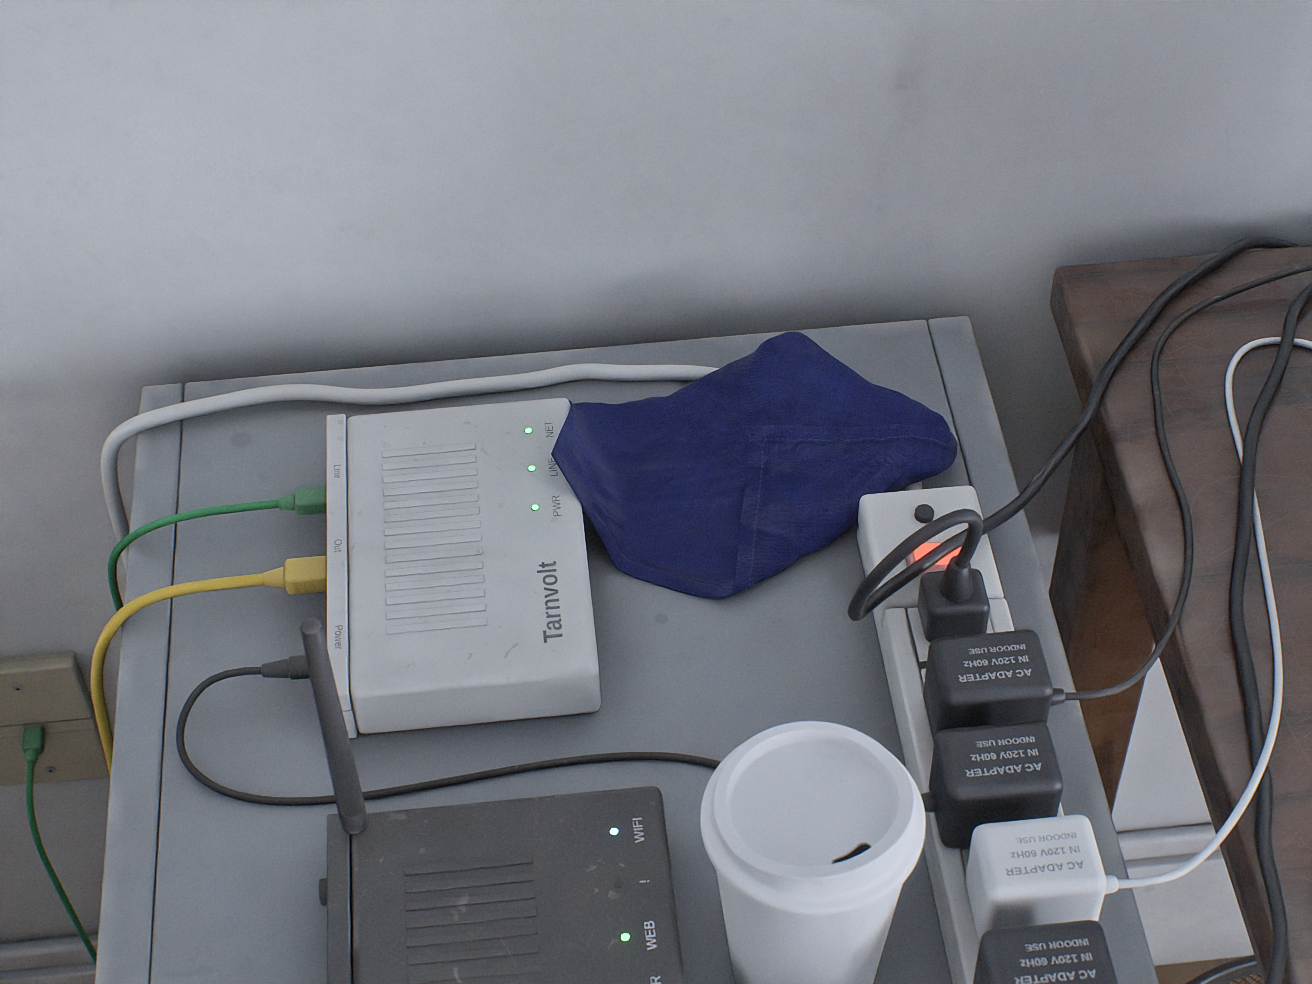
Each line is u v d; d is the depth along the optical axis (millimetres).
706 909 883
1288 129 1070
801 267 1105
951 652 877
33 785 1367
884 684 956
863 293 1123
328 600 950
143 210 1035
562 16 977
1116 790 1330
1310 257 1091
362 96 998
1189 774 1493
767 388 1037
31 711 1293
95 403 1126
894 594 950
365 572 960
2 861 1425
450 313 1104
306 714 952
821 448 1027
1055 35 1013
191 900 890
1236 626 929
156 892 894
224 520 1028
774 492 1018
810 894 761
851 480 1013
